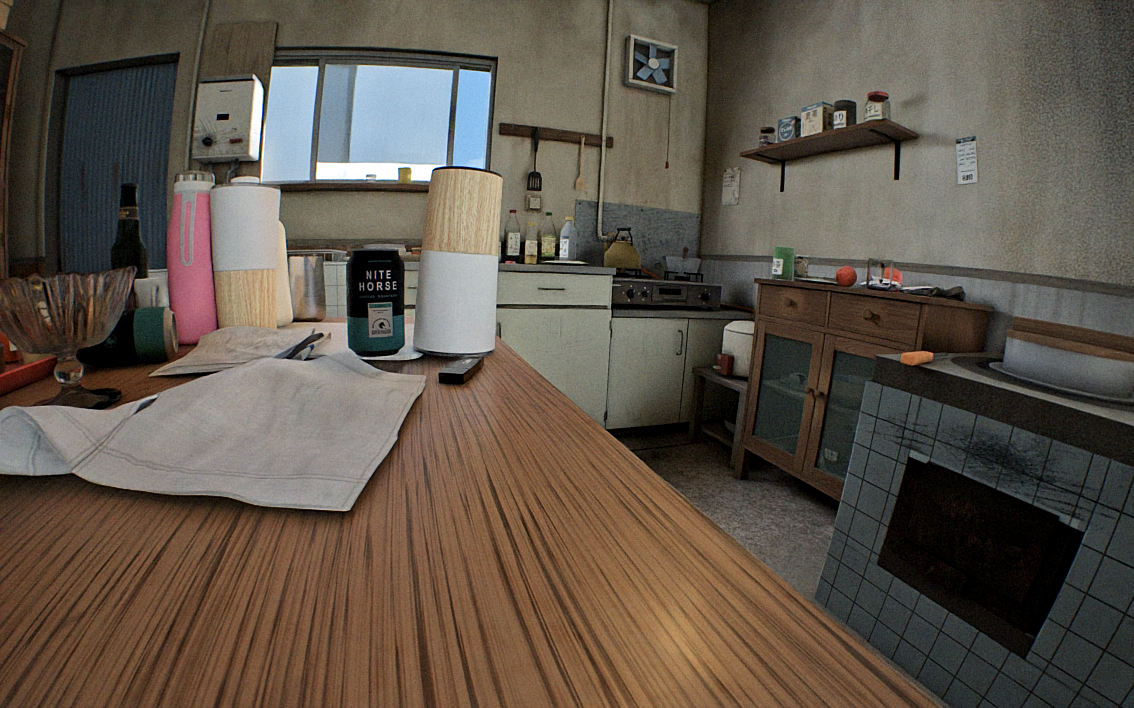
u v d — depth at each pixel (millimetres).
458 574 140
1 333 298
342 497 171
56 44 1198
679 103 2490
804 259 1644
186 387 222
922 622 777
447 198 426
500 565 147
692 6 2368
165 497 154
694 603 132
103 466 154
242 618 104
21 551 95
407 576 136
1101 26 683
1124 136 722
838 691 94
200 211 455
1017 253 1090
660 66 2352
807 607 128
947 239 1317
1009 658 586
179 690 74
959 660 681
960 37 1111
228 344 406
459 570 142
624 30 2275
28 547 98
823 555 1278
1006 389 650
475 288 451
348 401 264
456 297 444
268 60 1686
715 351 2268
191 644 89
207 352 381
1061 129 888
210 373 344
